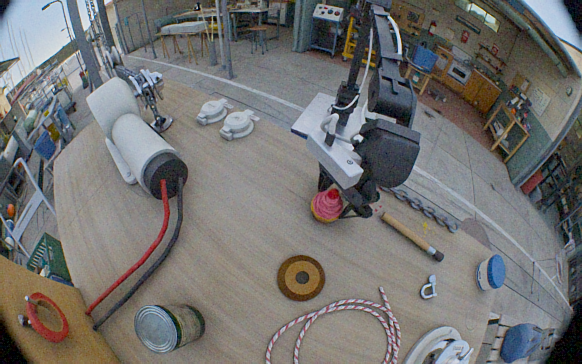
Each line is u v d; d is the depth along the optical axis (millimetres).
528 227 1021
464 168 1612
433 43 3053
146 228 320
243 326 235
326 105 911
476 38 2102
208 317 237
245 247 324
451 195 1372
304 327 236
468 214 1239
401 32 3061
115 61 485
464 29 2198
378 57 282
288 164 446
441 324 208
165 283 261
